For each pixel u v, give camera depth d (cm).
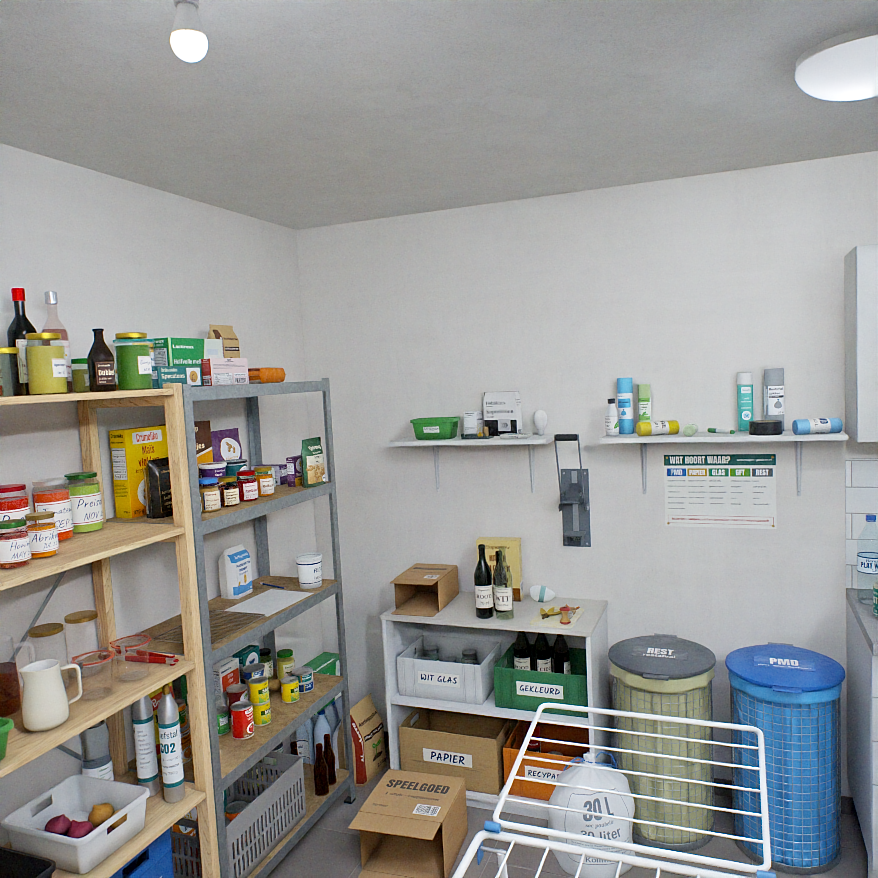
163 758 227.3
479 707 309.4
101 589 241.4
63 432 234.4
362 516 362.7
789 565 295.4
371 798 282.7
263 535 327.3
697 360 300.5
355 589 368.1
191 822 250.1
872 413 253.6
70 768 234.8
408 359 346.0
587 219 310.8
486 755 310.3
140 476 249.9
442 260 335.4
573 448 322.1
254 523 326.2
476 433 324.6
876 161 271.8
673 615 313.6
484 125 221.8
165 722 226.0
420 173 271.1
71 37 153.8
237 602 290.2
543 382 324.1
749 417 289.7
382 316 348.7
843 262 278.6
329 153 241.6
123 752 247.5
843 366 281.9
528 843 144.0
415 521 352.7
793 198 282.6
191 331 290.3
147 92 184.4
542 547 331.4
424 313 341.0
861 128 243.5
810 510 290.8
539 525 330.9
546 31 162.0
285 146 232.2
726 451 299.8
